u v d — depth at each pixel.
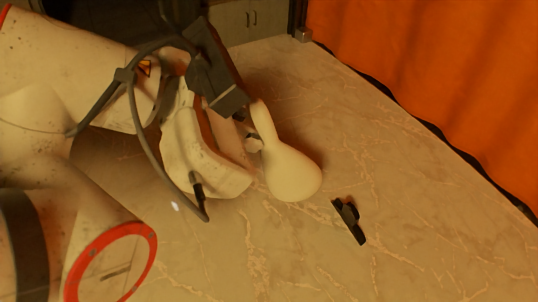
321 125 0.650
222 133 0.305
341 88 0.742
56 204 0.170
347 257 0.454
